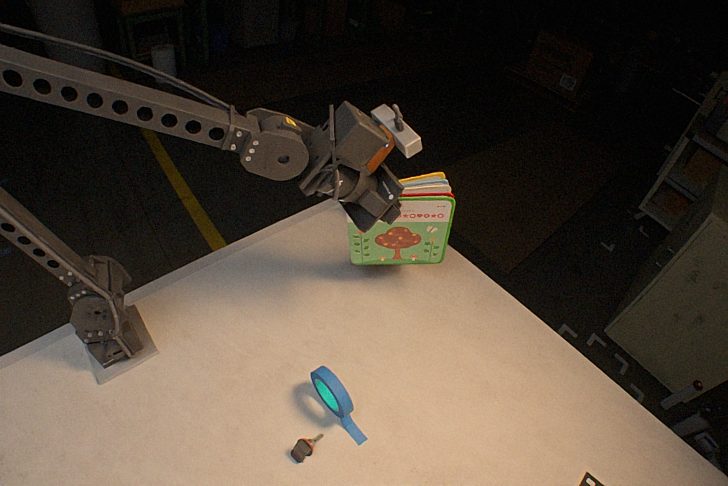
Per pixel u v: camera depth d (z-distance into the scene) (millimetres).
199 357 624
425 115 3075
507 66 4157
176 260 1669
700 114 2314
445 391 650
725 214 1102
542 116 3529
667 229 2262
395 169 2440
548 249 2107
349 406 546
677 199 2320
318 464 530
